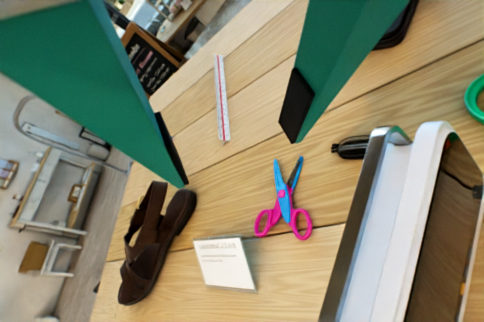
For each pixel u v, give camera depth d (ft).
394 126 0.553
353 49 0.214
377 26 0.199
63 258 11.253
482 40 0.865
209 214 1.566
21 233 10.451
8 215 10.320
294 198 1.163
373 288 0.533
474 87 0.793
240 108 1.765
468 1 0.935
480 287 0.646
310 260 0.997
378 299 0.454
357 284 0.561
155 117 0.253
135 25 6.017
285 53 1.636
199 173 1.828
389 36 1.046
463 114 0.816
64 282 10.938
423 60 0.974
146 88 7.014
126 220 2.460
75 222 12.035
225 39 2.407
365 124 1.049
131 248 1.582
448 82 0.883
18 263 10.100
